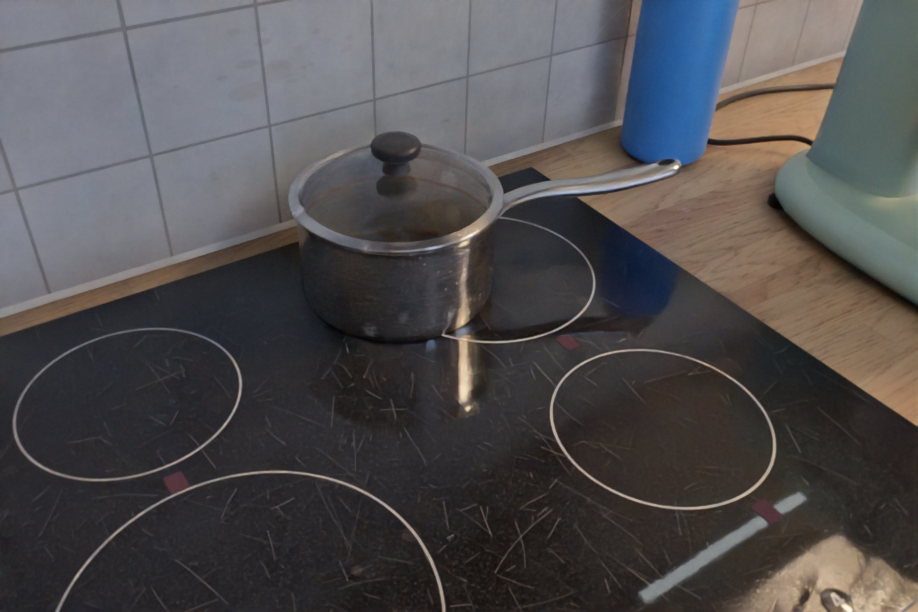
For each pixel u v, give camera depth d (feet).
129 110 2.111
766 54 3.420
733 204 2.716
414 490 1.758
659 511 1.727
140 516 1.693
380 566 1.613
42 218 2.133
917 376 2.092
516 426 1.906
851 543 1.675
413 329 2.093
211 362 2.053
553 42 2.762
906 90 2.374
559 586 1.586
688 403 1.974
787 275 2.416
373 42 2.393
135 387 1.980
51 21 1.908
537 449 1.853
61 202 2.138
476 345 2.121
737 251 2.506
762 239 2.559
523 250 2.454
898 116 2.416
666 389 2.009
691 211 2.677
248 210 2.456
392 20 2.389
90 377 2.004
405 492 1.753
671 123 2.770
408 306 2.047
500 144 2.870
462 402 1.962
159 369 2.030
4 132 1.976
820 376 2.055
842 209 2.480
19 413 1.908
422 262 1.977
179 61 2.116
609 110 3.081
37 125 2.009
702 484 1.785
